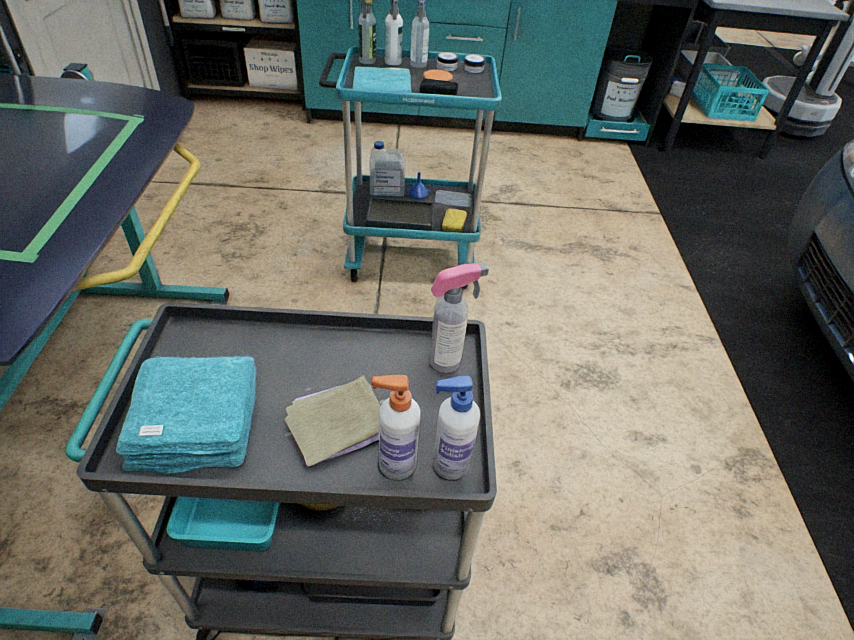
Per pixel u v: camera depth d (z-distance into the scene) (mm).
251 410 990
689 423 2062
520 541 1709
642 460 1938
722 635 1548
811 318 2511
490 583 1615
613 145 3573
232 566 1148
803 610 1607
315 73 3292
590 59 3205
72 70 1684
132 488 883
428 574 1162
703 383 2204
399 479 932
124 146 1344
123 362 1050
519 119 3466
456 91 1899
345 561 1170
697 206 3116
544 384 2151
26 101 1466
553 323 2390
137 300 2334
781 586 1654
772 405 2140
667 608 1592
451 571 1169
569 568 1659
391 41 2027
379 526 1229
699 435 2026
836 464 1966
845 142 3841
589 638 1525
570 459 1924
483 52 3192
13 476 1748
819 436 2049
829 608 1614
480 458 976
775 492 1878
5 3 2007
